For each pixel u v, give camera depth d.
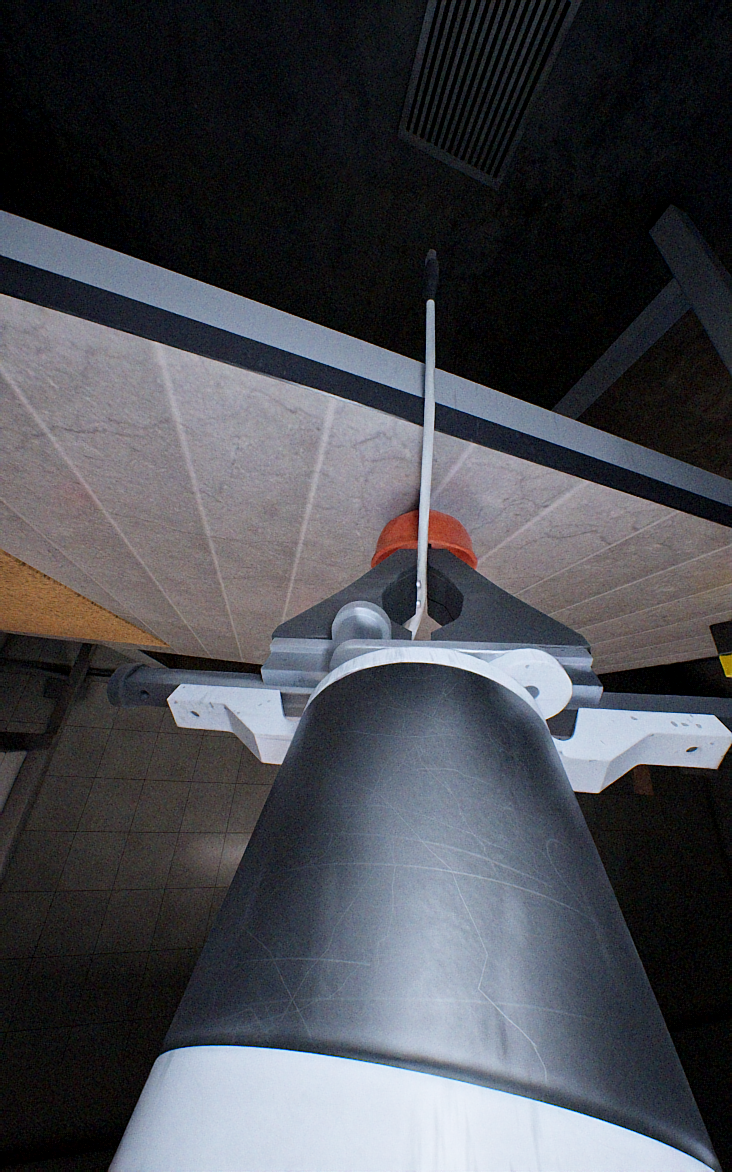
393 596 0.136
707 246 0.550
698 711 0.077
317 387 0.141
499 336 0.844
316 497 0.204
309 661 0.093
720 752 0.072
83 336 0.125
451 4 0.456
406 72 0.511
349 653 0.075
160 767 1.573
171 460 0.183
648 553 0.234
